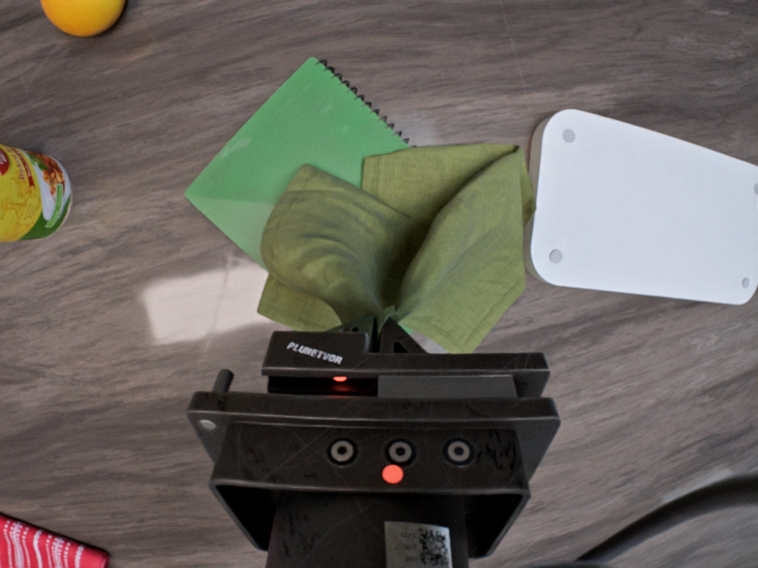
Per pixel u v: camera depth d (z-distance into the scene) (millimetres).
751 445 410
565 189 321
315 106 304
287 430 107
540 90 329
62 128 297
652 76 336
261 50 306
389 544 85
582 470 383
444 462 98
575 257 329
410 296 186
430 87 321
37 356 319
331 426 108
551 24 322
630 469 390
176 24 296
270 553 96
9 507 335
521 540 388
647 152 323
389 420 105
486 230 275
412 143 326
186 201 316
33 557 332
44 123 295
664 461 395
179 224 318
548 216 322
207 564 360
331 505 94
